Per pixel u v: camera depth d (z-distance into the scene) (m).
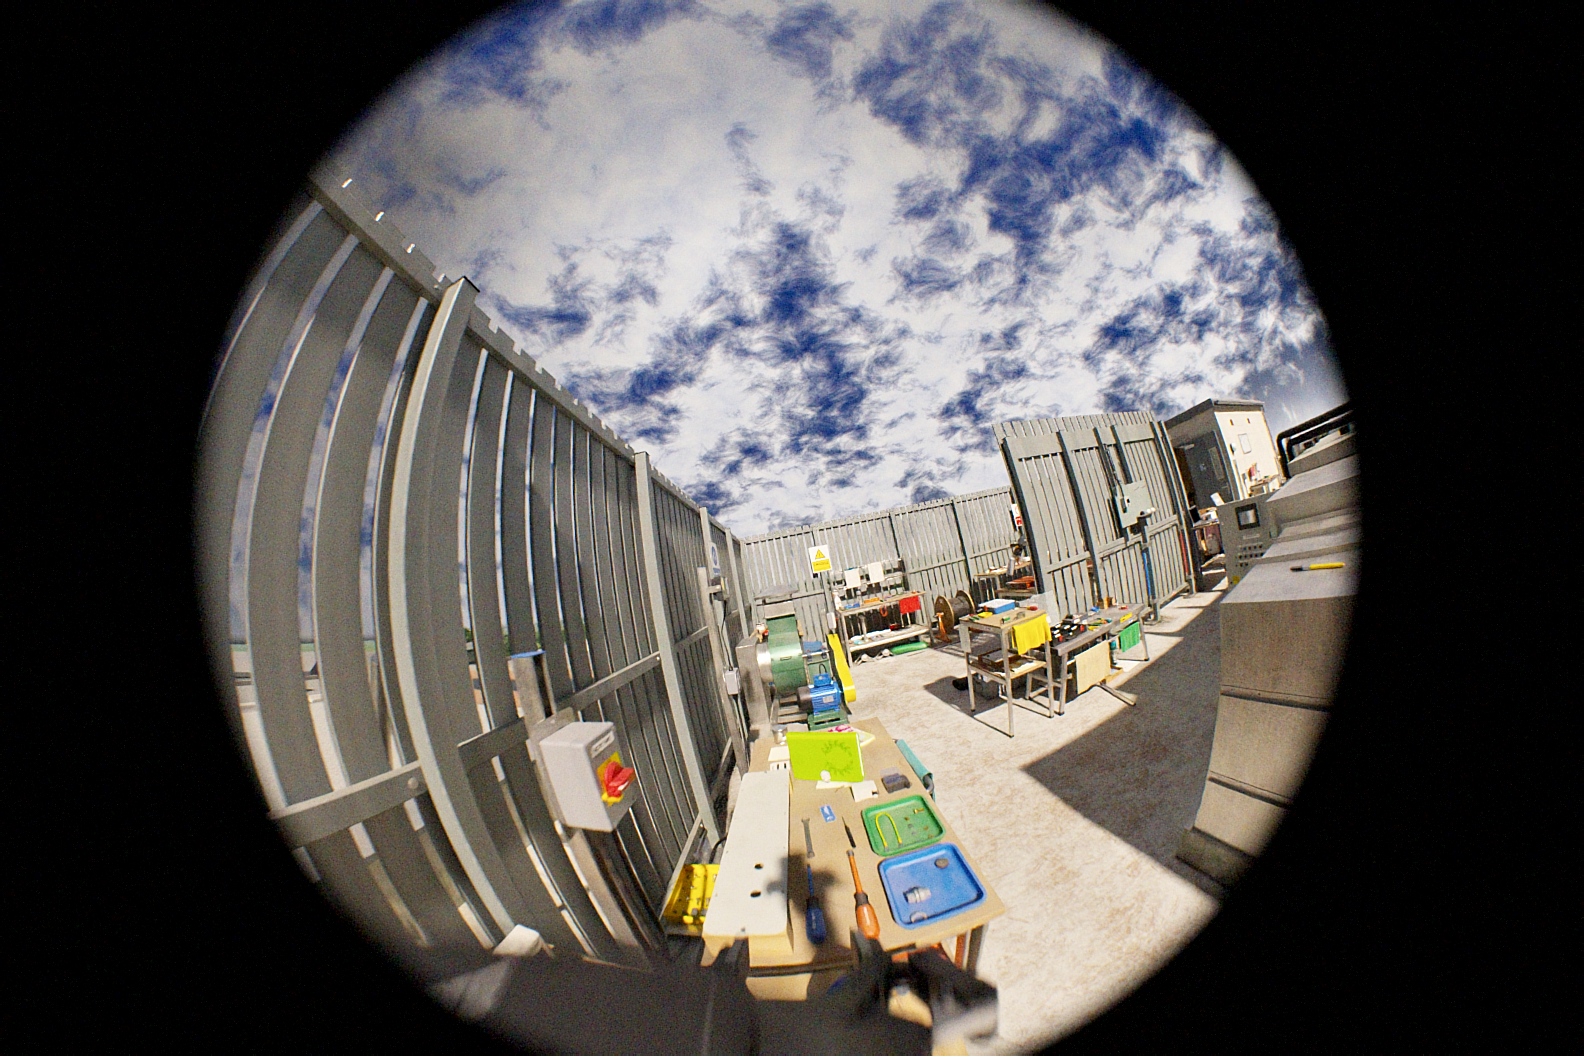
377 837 0.146
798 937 0.305
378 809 0.169
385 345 0.335
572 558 1.001
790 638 2.529
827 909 0.362
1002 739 1.686
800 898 0.399
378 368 0.328
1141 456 2.461
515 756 0.530
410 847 0.190
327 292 0.169
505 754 0.505
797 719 2.241
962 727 2.035
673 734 1.417
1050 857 0.676
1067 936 0.311
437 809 0.269
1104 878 0.435
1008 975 0.285
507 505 0.727
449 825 0.264
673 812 1.135
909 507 5.446
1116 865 0.451
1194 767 0.562
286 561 0.157
